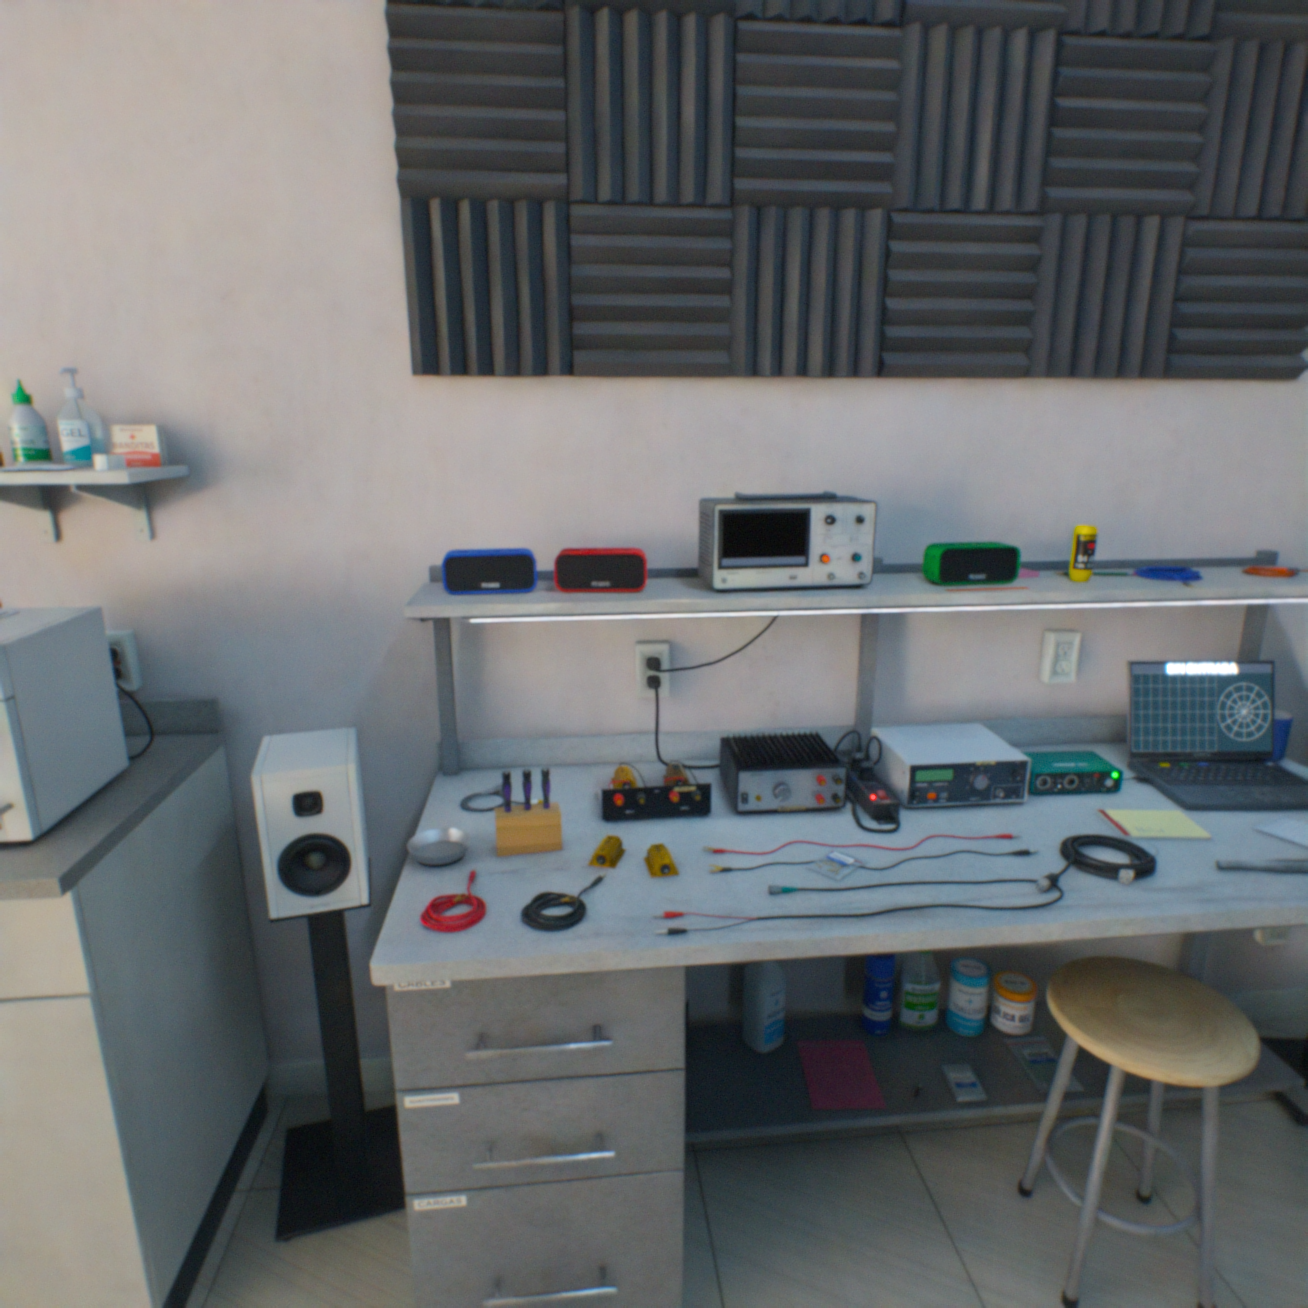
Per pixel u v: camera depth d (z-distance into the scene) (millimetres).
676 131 1562
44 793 1285
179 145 1504
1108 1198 1735
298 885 1510
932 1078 1834
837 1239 1649
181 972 1537
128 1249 1368
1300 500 1898
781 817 1586
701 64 1531
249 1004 1852
